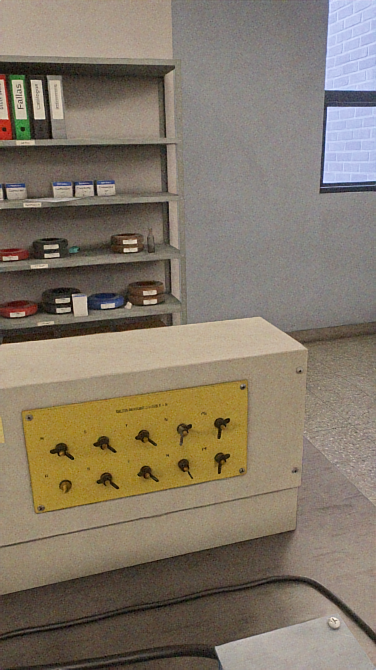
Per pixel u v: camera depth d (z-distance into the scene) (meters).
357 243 4.027
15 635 0.634
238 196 3.657
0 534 0.664
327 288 4.071
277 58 3.453
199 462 0.710
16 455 0.639
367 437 2.742
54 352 0.717
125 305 3.411
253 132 3.554
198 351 0.708
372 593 0.687
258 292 3.918
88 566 0.722
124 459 0.676
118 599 0.687
